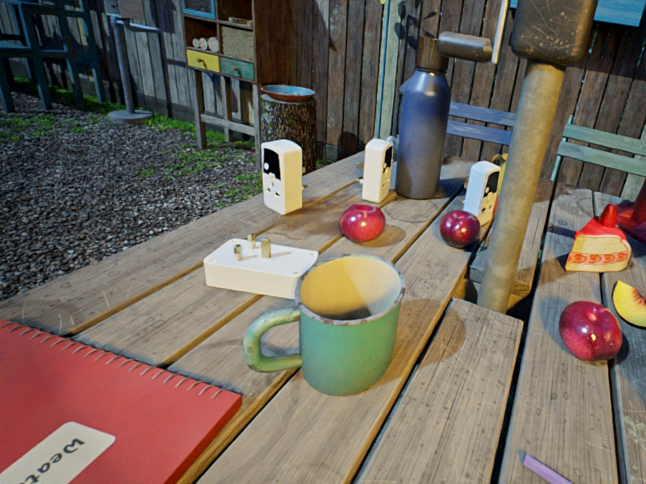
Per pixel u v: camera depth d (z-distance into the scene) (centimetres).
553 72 32.1
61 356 25.6
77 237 141.5
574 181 208.5
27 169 183.4
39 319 29.3
